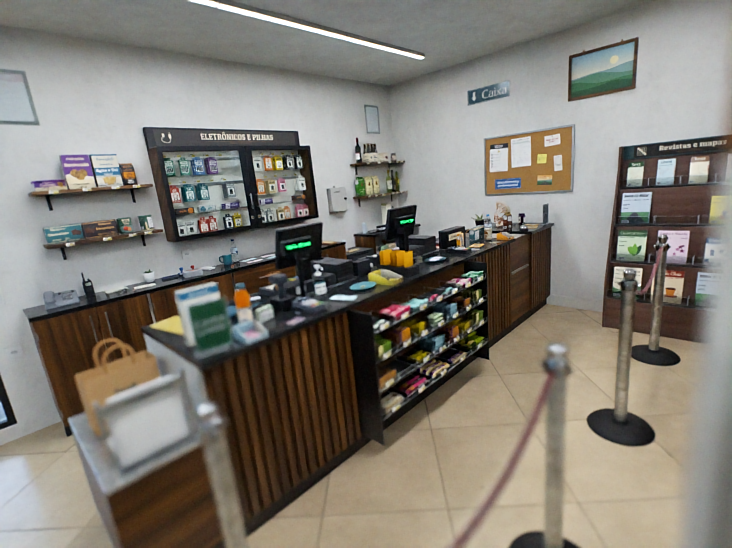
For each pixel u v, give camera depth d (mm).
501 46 3919
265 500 1767
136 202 3124
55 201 2756
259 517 1804
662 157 3307
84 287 2853
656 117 3299
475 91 4329
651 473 1897
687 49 3071
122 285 3109
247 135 3696
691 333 3147
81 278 2909
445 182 4869
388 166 5254
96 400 1602
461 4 2844
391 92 5118
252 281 3531
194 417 1535
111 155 2884
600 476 1910
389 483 1997
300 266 2133
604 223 3755
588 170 3744
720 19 2909
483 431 2323
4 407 2680
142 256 3193
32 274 2704
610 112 3515
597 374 2815
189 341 1646
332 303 2053
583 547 1568
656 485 1826
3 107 2513
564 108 3763
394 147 5294
